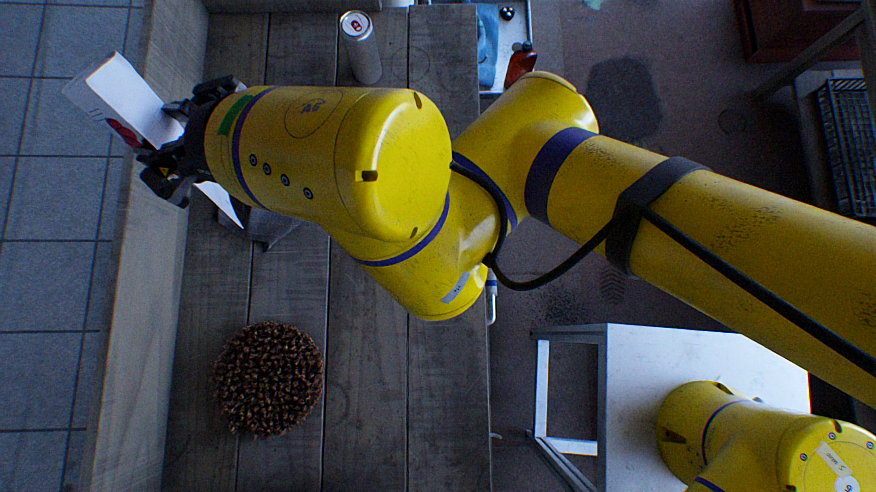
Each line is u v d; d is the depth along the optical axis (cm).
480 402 76.9
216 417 76.5
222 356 75.8
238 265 81.6
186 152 37.0
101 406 61.6
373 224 26.7
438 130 29.5
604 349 86.4
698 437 72.7
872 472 54.7
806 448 55.2
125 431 65.9
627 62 180.6
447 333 79.2
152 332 72.4
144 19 73.5
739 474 59.4
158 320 74.0
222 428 76.1
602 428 84.8
